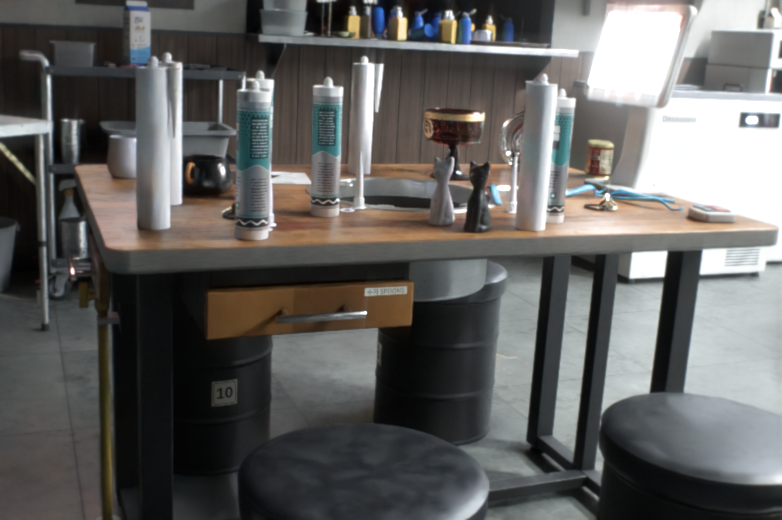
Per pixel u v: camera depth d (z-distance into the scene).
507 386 2.829
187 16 3.809
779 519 1.342
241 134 1.325
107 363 1.844
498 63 4.377
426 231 1.488
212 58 3.886
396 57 4.184
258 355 2.172
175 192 1.583
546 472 2.273
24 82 3.639
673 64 1.824
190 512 1.994
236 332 1.358
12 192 3.720
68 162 3.404
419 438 1.369
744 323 3.622
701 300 3.926
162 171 1.380
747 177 4.205
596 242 1.543
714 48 4.699
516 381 2.874
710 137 4.074
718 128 4.078
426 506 1.172
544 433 2.359
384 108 4.221
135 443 1.965
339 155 1.549
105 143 3.808
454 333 2.317
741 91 4.383
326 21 7.193
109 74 3.293
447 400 2.356
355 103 2.020
